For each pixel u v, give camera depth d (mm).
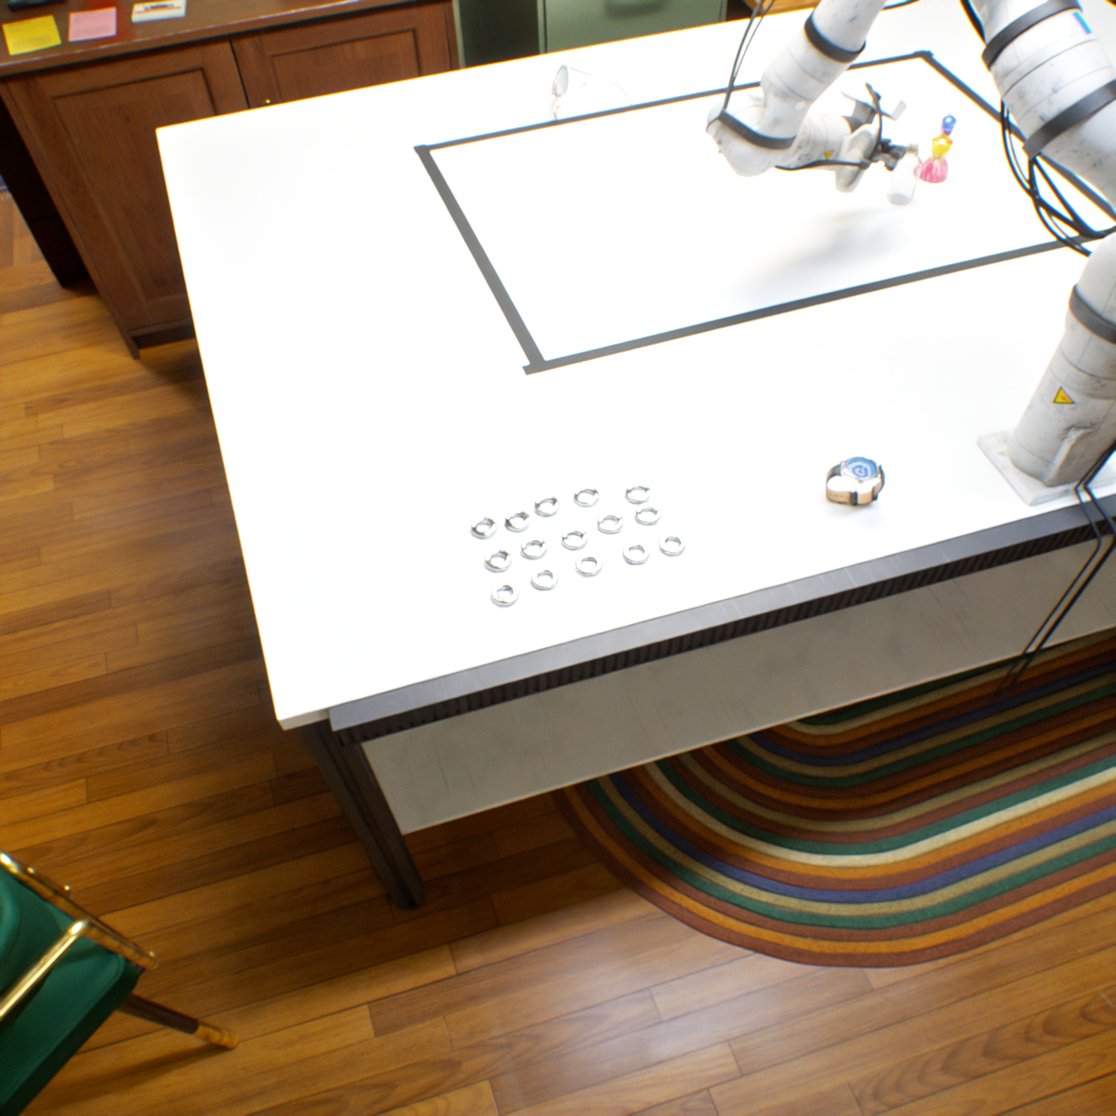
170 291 2437
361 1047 1574
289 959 1658
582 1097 1519
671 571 1139
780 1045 1551
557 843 1757
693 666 1689
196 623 2067
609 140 1672
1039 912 1648
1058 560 1790
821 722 1871
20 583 2148
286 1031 1592
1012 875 1690
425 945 1663
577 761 1594
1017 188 1550
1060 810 1751
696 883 1701
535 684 1094
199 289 1479
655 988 1609
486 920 1683
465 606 1122
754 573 1133
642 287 1442
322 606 1130
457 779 1584
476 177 1623
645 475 1228
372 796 1289
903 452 1233
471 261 1493
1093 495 1151
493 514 1201
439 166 1646
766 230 1509
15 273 2803
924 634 1709
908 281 1425
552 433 1277
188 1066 1565
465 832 1775
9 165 2459
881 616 1734
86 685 1989
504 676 1069
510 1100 1521
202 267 1510
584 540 1161
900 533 1159
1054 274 1424
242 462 1268
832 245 1481
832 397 1294
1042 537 1154
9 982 942
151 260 2350
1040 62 945
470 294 1448
